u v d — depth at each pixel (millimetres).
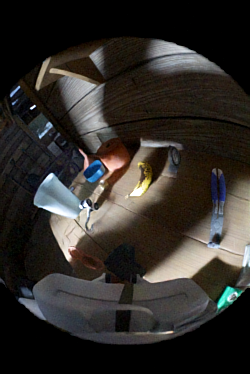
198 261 165
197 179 268
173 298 69
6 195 1601
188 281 94
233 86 65
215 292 99
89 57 140
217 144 241
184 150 345
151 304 65
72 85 279
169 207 267
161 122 308
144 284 104
